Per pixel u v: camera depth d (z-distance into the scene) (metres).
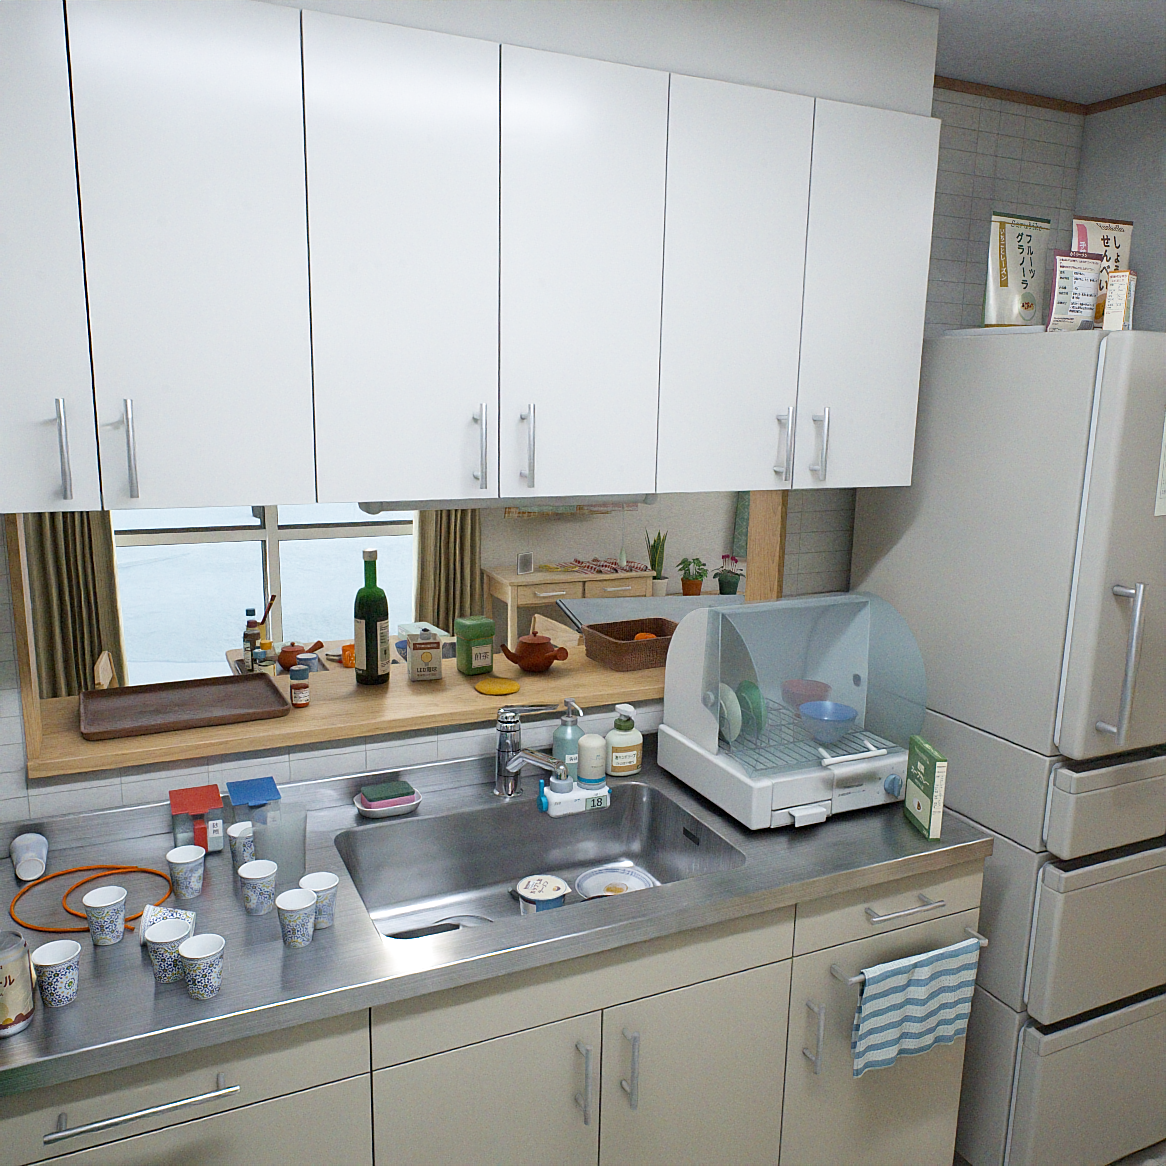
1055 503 1.885
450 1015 1.505
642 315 1.737
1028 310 2.203
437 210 1.555
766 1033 1.790
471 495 1.665
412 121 1.514
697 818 1.991
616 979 1.625
